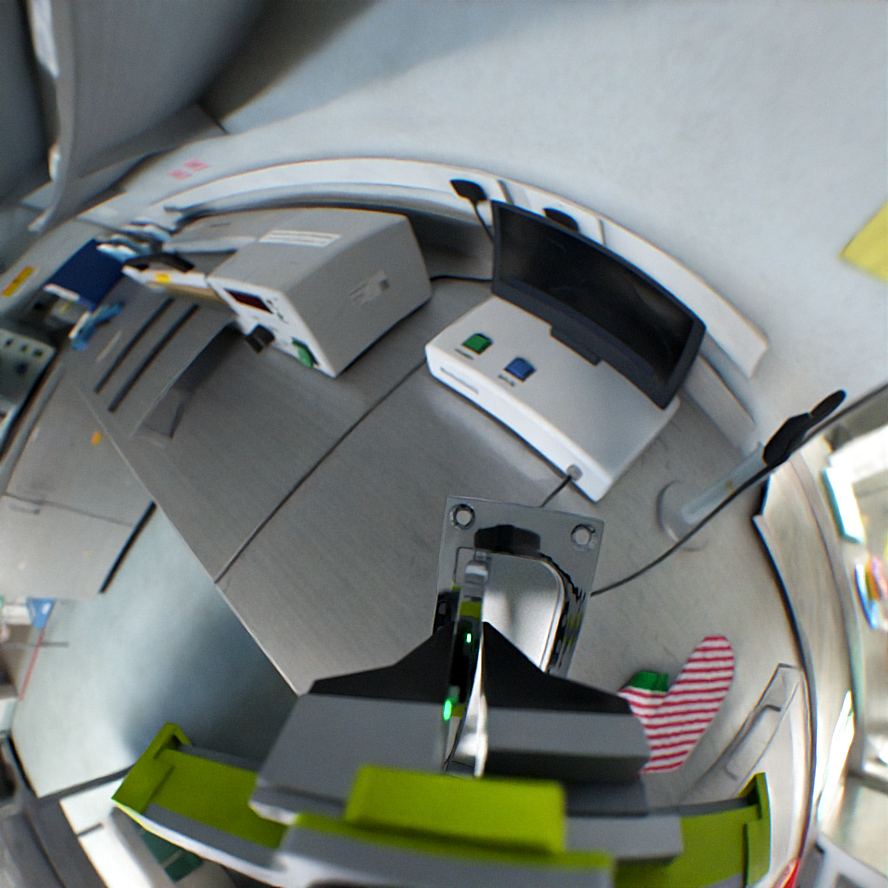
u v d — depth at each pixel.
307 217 0.195
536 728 0.065
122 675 1.927
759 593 0.180
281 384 0.400
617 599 0.270
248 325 0.361
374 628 0.372
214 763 0.094
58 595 1.630
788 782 0.126
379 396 0.350
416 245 0.204
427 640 0.115
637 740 0.055
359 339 0.317
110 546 1.661
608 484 0.225
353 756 0.073
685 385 0.174
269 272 0.219
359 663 0.380
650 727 0.252
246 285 0.232
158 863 1.518
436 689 0.085
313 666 0.402
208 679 1.642
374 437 0.357
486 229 0.159
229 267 0.239
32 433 0.897
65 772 2.375
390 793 0.051
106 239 0.509
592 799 0.058
